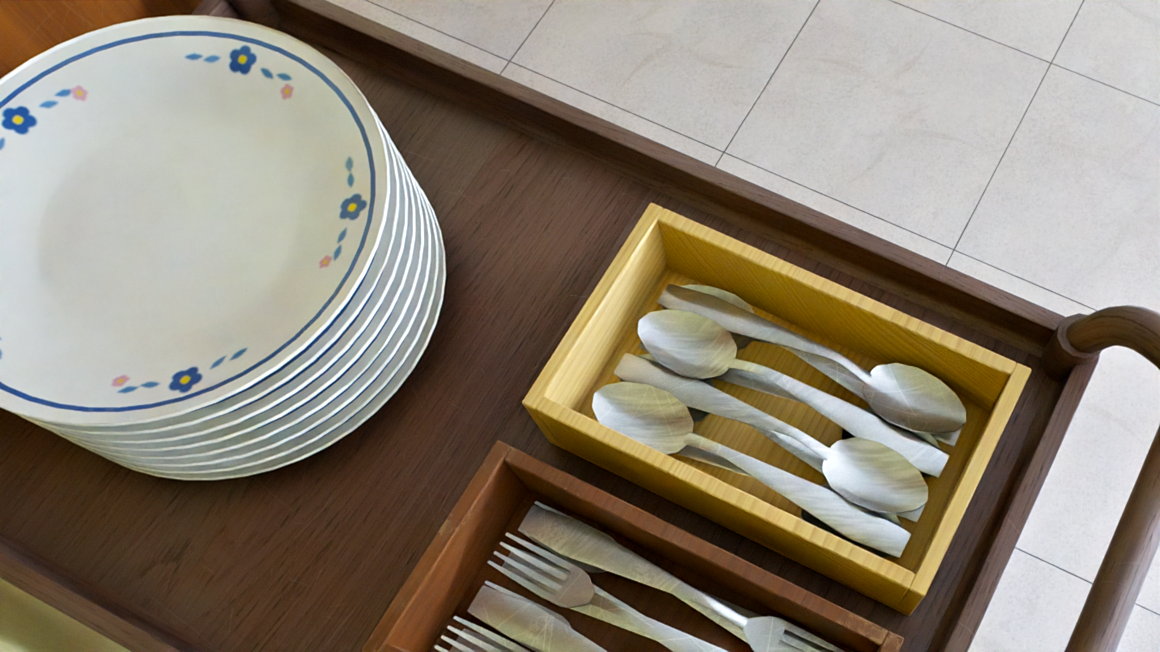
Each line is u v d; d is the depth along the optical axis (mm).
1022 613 1161
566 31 1435
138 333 396
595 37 1431
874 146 1371
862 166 1360
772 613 430
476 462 459
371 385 439
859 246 470
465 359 475
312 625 434
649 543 422
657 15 1444
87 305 400
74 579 440
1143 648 1148
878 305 428
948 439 453
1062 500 1206
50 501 453
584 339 427
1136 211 1336
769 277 441
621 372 453
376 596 439
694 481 402
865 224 1331
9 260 404
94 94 425
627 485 455
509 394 470
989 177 1354
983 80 1406
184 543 446
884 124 1382
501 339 479
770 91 1400
